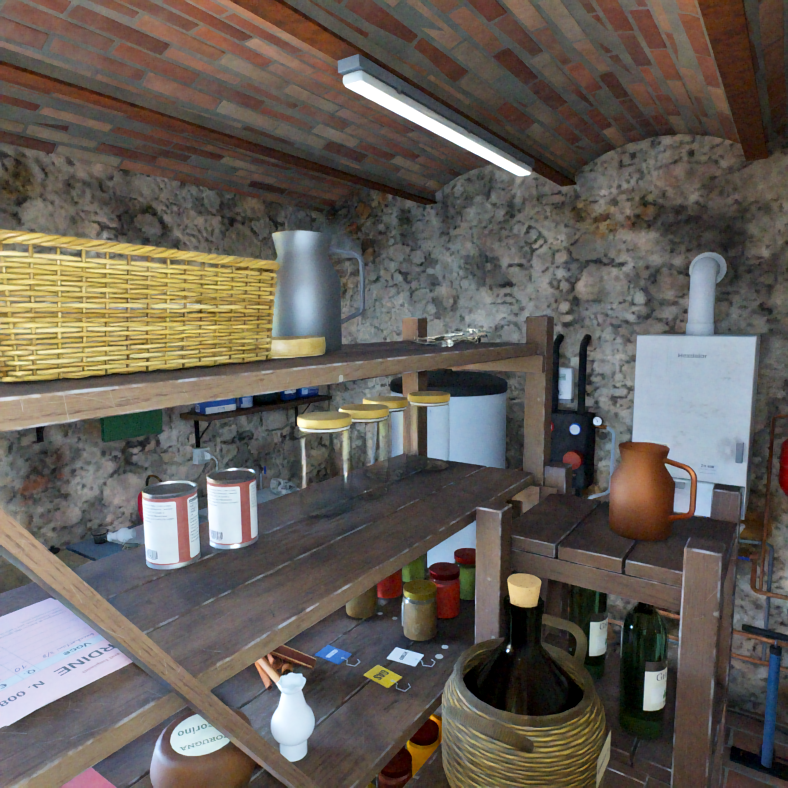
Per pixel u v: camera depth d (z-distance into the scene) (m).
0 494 2.335
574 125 2.384
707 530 1.076
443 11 1.493
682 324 2.691
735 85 1.667
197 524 0.862
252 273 0.706
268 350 0.756
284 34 1.658
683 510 2.419
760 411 2.549
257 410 3.137
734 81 1.639
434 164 2.991
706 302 2.445
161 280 0.598
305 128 2.322
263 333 0.743
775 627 2.612
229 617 0.694
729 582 1.134
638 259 2.768
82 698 0.546
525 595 0.811
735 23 1.315
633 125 2.494
